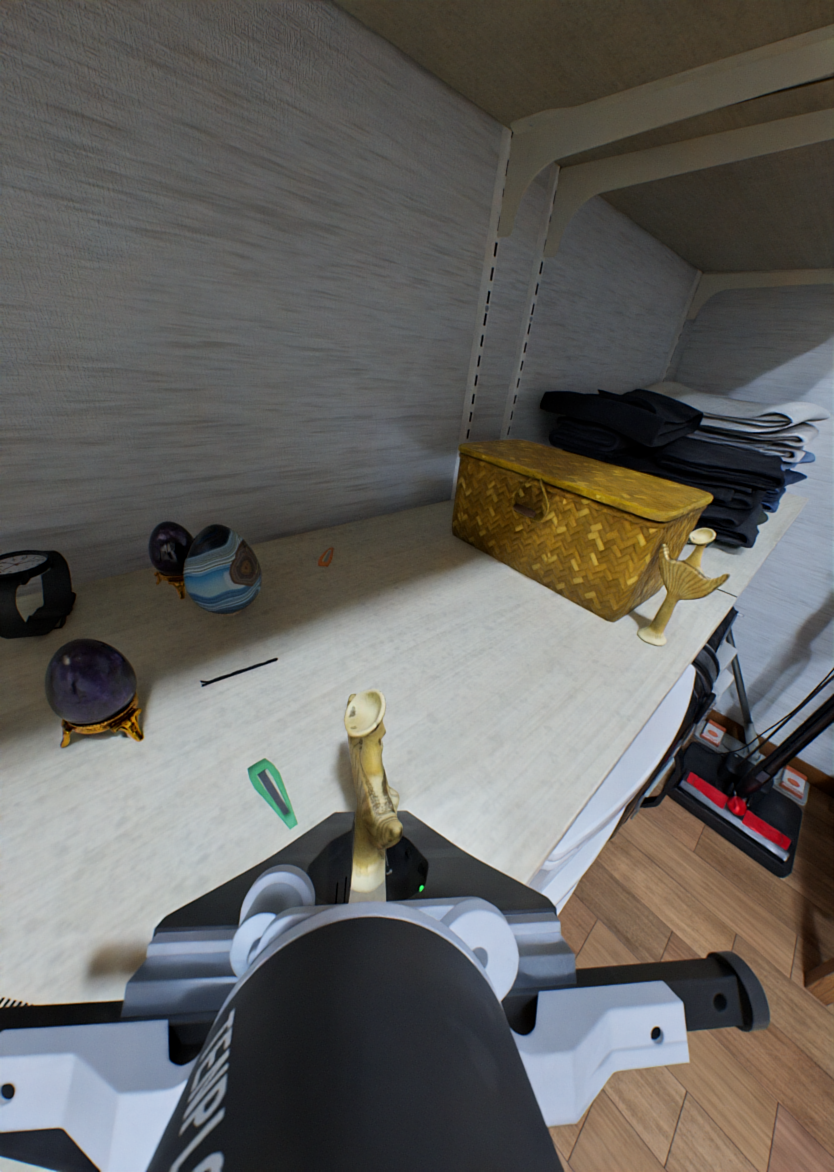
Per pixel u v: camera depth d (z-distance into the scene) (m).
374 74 0.349
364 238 0.404
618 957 0.764
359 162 0.371
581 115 0.399
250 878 0.110
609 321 0.778
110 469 0.345
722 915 0.842
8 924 0.155
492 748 0.250
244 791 0.211
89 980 0.144
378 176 0.388
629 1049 0.076
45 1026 0.072
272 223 0.347
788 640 1.101
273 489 0.456
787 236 0.652
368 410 0.496
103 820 0.191
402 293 0.458
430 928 0.071
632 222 0.691
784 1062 0.662
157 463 0.367
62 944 0.152
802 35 0.279
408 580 0.420
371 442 0.520
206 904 0.097
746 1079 0.642
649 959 0.766
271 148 0.324
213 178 0.309
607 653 0.346
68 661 0.197
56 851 0.178
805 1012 0.720
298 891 0.090
